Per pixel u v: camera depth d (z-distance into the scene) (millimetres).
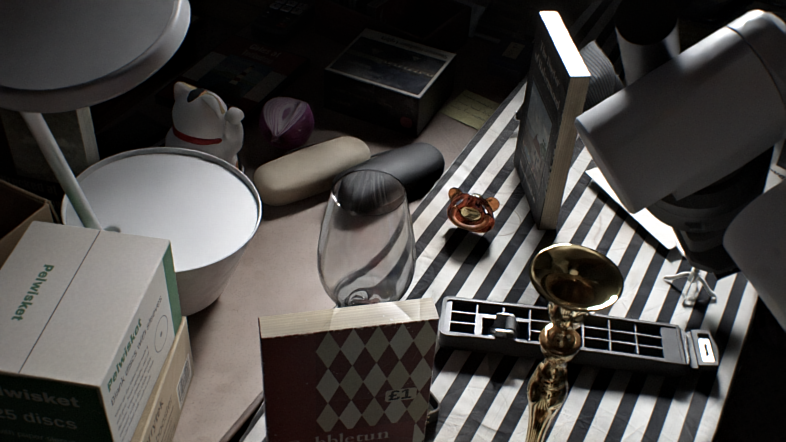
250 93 1283
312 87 1327
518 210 1062
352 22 1380
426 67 1264
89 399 696
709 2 1494
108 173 986
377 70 1252
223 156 1101
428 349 679
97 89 700
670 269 1003
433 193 1078
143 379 784
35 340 714
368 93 1239
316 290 1031
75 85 697
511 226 1041
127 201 957
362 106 1257
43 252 785
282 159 1137
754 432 1810
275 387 674
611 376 888
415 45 1305
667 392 878
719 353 918
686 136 498
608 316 913
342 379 683
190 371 918
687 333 914
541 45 991
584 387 877
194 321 988
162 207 958
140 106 1271
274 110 1192
